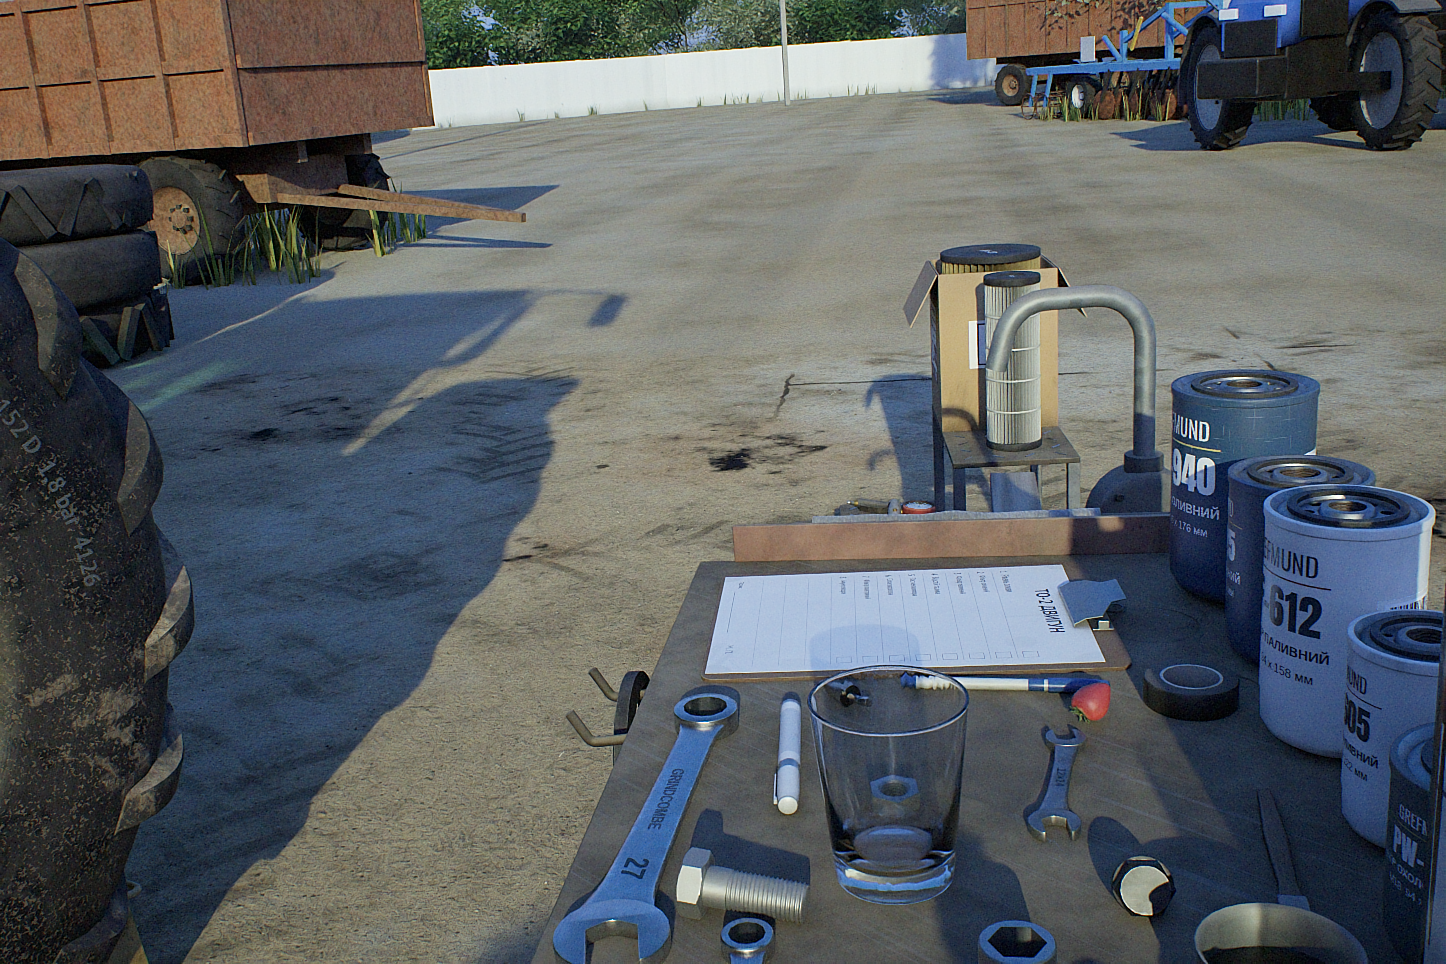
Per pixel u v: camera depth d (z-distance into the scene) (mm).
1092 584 1164
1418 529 831
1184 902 751
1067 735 943
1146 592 1178
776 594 1224
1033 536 1278
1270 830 802
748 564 1315
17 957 1832
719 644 1126
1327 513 866
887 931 745
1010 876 787
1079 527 1270
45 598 1833
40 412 1795
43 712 1845
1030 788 879
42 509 1812
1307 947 665
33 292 1812
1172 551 1160
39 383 1794
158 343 7946
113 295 7546
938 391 3266
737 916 768
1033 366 2988
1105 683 958
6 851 1818
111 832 1943
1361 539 828
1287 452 1080
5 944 1818
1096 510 1374
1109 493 1619
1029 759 915
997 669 1044
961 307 3139
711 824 864
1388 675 746
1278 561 868
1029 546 1281
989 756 923
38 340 1798
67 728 1872
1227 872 776
